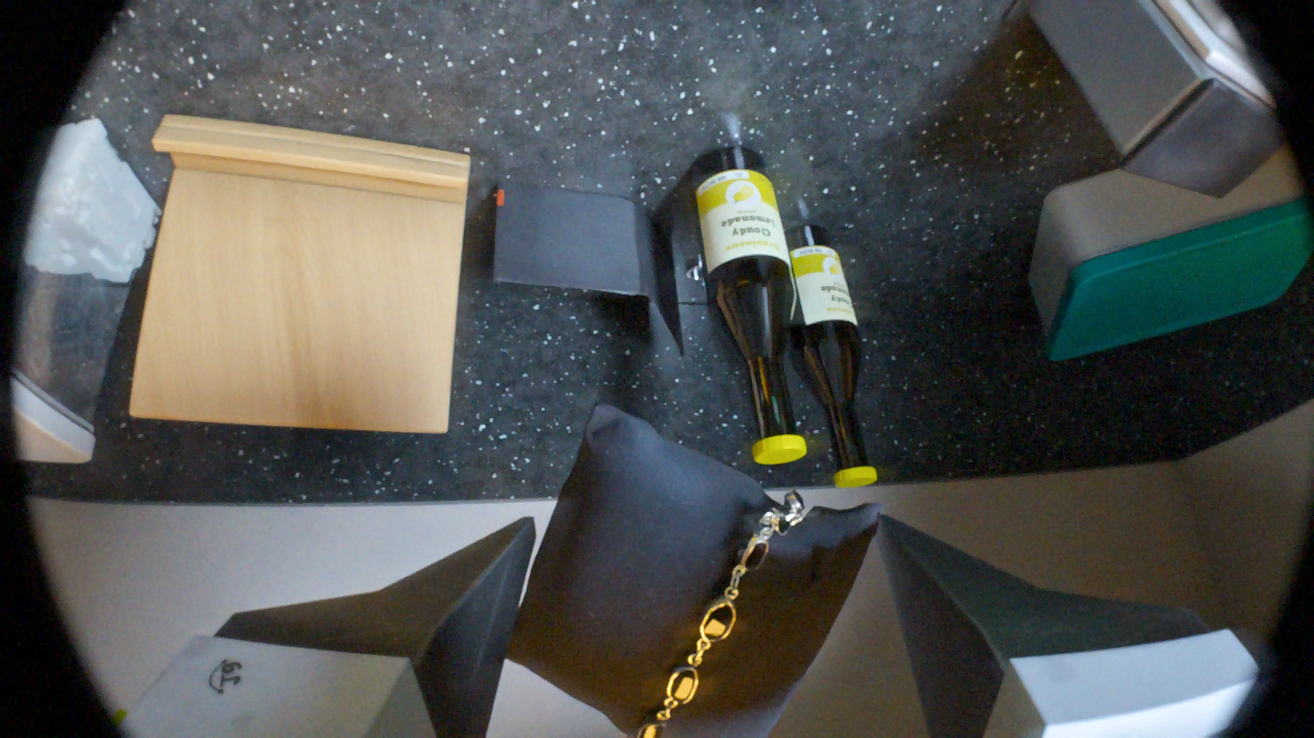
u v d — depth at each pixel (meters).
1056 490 0.623
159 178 0.363
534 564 0.139
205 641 0.077
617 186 0.434
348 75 0.321
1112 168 0.457
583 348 0.546
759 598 0.114
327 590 0.419
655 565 0.114
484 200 0.433
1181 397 0.674
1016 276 0.611
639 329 0.570
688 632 0.115
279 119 0.340
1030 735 0.065
